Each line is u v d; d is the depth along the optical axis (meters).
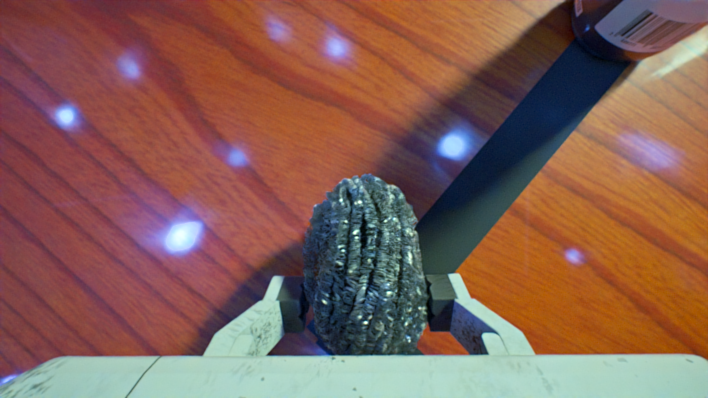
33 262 0.198
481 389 0.073
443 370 0.078
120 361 0.084
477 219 0.186
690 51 0.190
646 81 0.189
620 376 0.075
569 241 0.183
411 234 0.117
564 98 0.190
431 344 0.181
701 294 0.177
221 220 0.194
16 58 0.211
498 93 0.193
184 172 0.198
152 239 0.195
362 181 0.142
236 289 0.190
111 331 0.191
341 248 0.104
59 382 0.078
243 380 0.077
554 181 0.187
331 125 0.196
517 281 0.182
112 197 0.199
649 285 0.179
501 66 0.194
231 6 0.207
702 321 0.176
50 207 0.200
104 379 0.079
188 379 0.078
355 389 0.074
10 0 0.215
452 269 0.184
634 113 0.188
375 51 0.199
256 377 0.078
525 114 0.191
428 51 0.198
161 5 0.210
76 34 0.211
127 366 0.082
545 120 0.190
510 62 0.194
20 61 0.211
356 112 0.196
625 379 0.074
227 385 0.076
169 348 0.189
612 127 0.188
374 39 0.200
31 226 0.200
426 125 0.193
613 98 0.189
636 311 0.178
